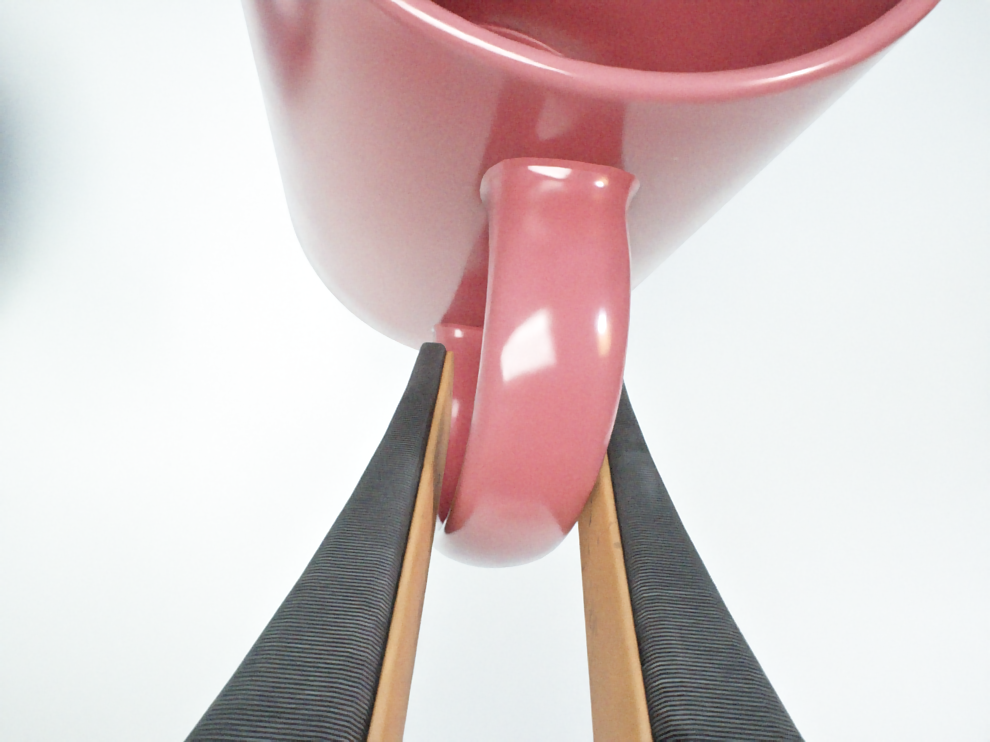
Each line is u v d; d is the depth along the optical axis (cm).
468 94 6.7
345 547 6.7
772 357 31.8
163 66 32.6
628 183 7.6
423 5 6.1
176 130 31.7
